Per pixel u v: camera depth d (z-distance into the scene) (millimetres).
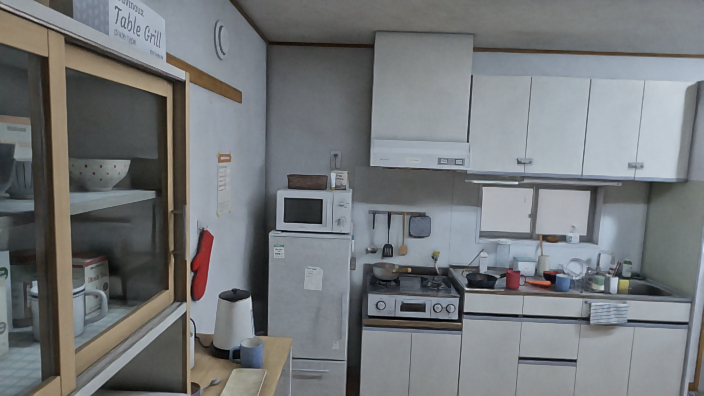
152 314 873
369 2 2203
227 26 2168
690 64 3003
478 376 2756
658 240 2988
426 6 2231
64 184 571
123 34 737
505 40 2809
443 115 2745
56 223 559
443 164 2626
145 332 802
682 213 2775
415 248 3192
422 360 2755
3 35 466
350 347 3291
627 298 2671
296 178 2682
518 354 2733
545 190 3220
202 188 1914
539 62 3030
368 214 3175
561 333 2711
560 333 2711
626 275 3095
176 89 930
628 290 3079
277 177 3167
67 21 555
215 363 1572
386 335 2744
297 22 2587
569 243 3172
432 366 2757
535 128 2737
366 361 2766
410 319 2748
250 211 2766
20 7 479
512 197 3260
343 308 2613
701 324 3194
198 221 1874
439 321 2732
